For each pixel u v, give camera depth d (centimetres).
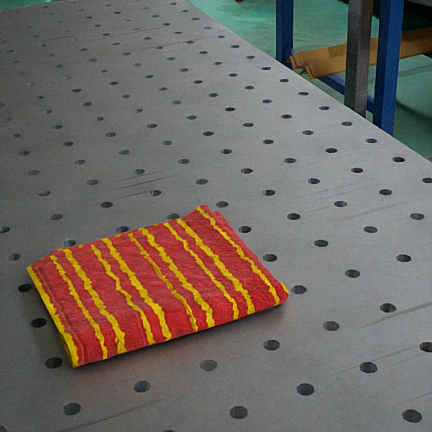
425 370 54.9
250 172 82.2
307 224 72.1
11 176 83.0
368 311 60.8
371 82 295.2
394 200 75.0
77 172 83.1
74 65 111.4
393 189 76.9
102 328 56.8
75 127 93.0
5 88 105.0
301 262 66.9
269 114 93.6
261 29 355.5
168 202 76.7
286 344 57.9
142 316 57.9
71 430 51.6
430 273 64.7
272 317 60.7
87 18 131.5
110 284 62.7
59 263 65.5
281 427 51.0
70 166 84.4
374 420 51.1
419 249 67.7
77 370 56.6
